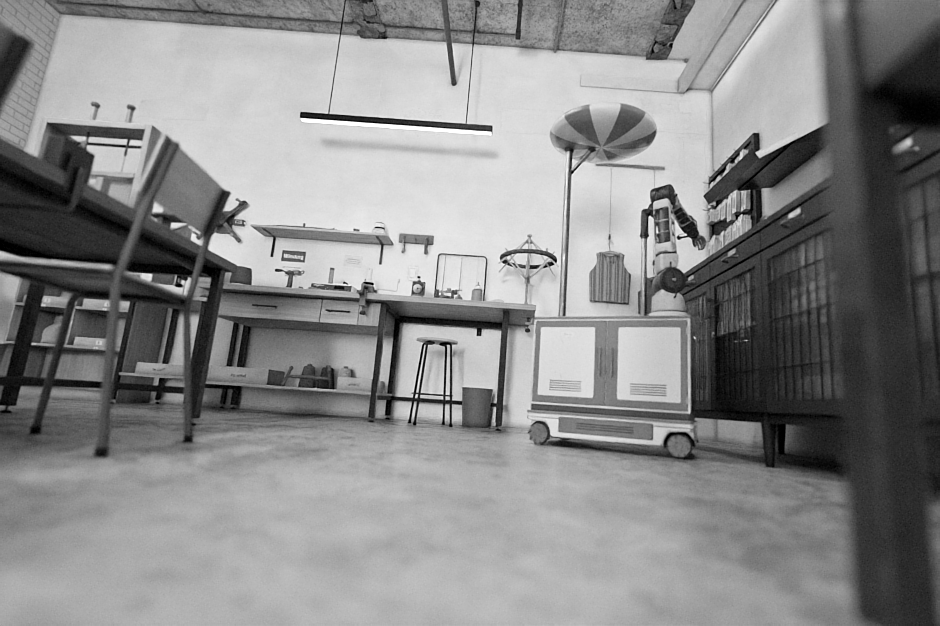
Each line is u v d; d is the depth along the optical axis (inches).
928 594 14.25
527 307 132.48
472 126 151.42
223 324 158.39
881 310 15.82
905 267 16.11
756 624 17.82
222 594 17.29
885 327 15.72
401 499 35.24
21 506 26.74
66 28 177.38
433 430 113.53
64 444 51.16
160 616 15.37
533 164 170.96
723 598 20.17
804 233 71.86
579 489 44.83
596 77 177.29
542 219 167.22
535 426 93.44
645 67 178.98
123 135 81.89
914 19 15.14
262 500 32.00
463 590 19.14
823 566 25.69
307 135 171.35
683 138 173.89
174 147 51.62
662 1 155.22
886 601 14.30
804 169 118.82
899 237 16.31
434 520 29.82
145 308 148.70
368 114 173.23
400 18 169.52
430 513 31.56
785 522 36.32
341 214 166.16
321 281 161.68
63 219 66.39
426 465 53.87
